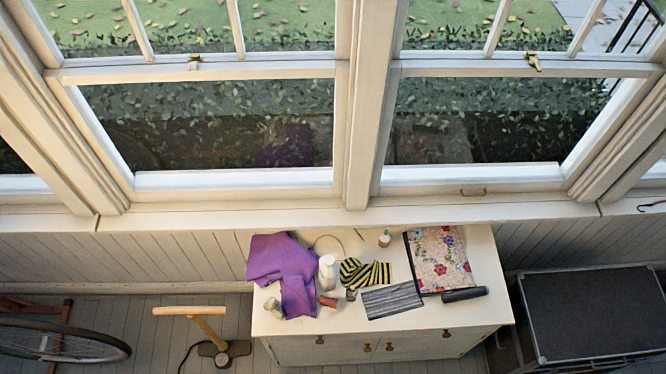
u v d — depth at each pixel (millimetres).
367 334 1467
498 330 1857
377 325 1389
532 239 1854
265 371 1968
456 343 1681
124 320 2076
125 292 2138
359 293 1450
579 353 1496
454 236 1562
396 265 1511
